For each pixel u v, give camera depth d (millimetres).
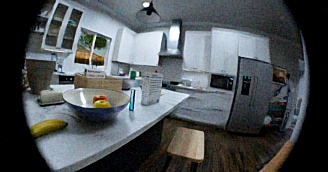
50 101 279
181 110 2586
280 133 1348
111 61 3115
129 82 997
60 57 1543
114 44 3069
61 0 925
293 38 1316
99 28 2400
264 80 1583
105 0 1982
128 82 991
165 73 3416
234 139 1652
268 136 1478
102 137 245
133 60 3559
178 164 1066
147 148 1083
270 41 1972
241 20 2064
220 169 911
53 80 1145
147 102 644
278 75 1890
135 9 2587
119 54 3008
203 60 2635
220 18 2364
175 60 3281
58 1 874
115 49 3034
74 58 2024
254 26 2034
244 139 1593
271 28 1665
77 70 1888
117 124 347
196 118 2427
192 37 2745
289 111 1268
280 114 1795
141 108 580
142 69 3784
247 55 1920
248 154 1089
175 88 2632
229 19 2253
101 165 463
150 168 947
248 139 1563
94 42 2479
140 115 479
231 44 2081
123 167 679
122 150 674
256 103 1659
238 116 1829
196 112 2432
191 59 2767
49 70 351
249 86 1763
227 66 2141
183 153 557
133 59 3560
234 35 2033
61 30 1228
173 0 2053
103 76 844
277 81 1910
